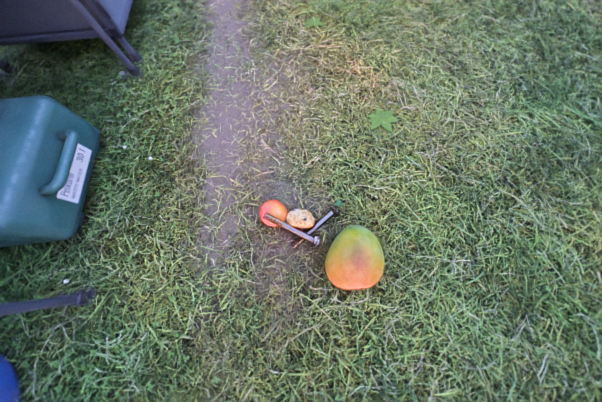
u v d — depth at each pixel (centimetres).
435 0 87.4
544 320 48.6
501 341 45.4
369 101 71.0
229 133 68.5
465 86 72.9
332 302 51.0
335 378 45.4
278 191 61.1
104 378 45.4
